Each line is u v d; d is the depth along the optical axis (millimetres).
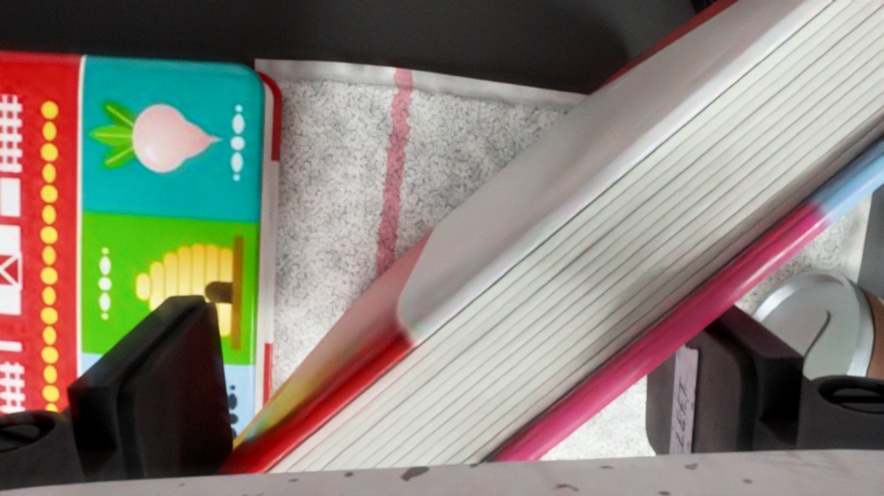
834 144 98
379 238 302
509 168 227
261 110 269
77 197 274
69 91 269
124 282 276
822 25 96
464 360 101
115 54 300
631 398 307
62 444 77
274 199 296
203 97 267
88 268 277
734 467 56
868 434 74
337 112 297
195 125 268
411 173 299
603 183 95
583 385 101
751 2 105
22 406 286
